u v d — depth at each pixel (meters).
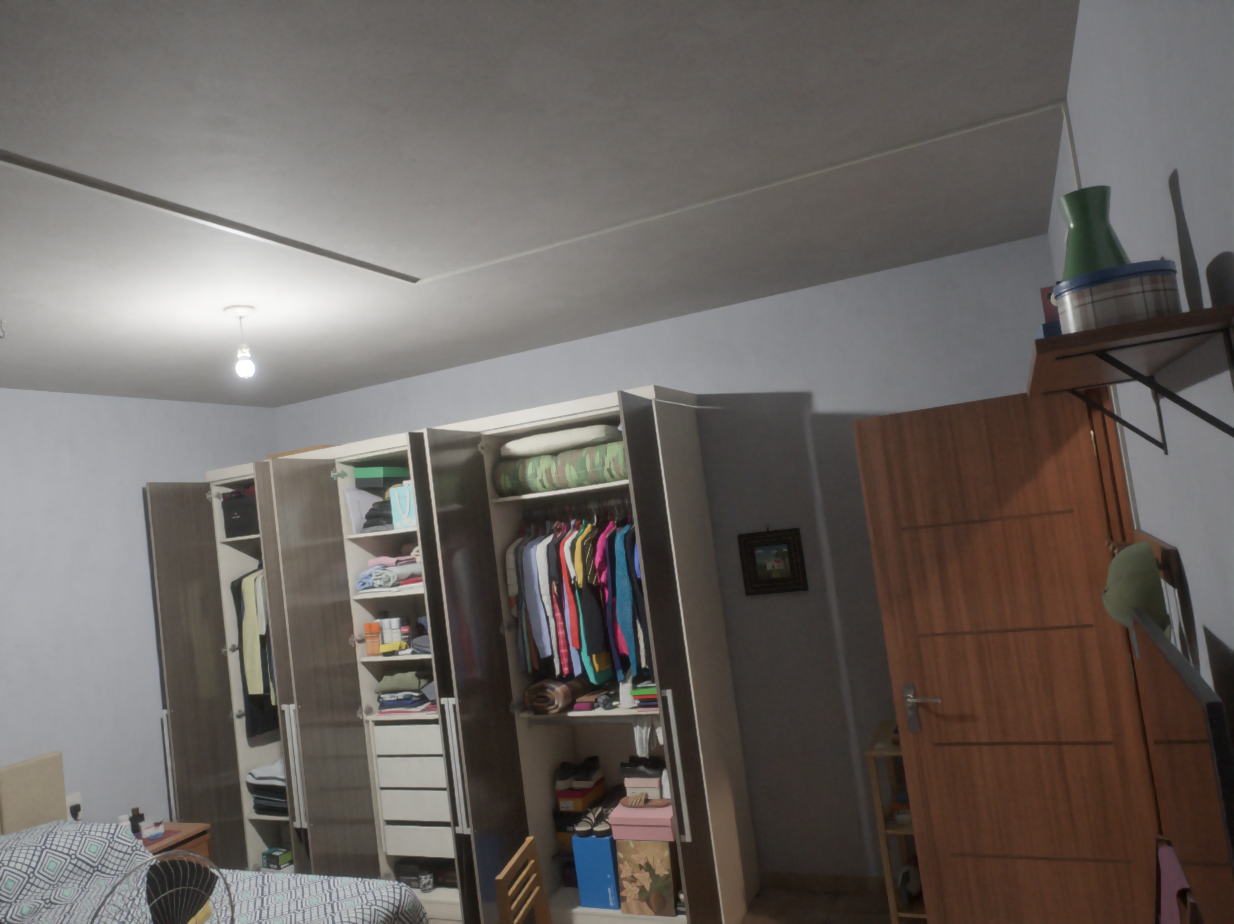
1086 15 1.811
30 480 4.137
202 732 4.682
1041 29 1.966
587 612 4.054
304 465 4.415
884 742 3.653
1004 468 3.199
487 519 4.194
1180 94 1.157
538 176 2.425
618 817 3.979
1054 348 1.114
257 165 2.133
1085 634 3.086
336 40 1.654
